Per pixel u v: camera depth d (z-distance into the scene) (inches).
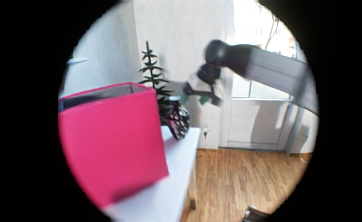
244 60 9.11
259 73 8.80
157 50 44.09
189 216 32.05
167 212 10.21
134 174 11.14
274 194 34.53
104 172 9.23
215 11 34.46
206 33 38.04
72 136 7.05
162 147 12.19
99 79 29.52
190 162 16.16
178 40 40.98
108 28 29.84
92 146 8.13
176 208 10.56
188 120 19.38
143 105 9.71
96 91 15.51
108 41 30.82
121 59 36.89
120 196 10.85
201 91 14.38
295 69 6.79
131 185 11.31
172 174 14.47
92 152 8.22
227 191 38.71
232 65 10.15
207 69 12.56
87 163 8.12
